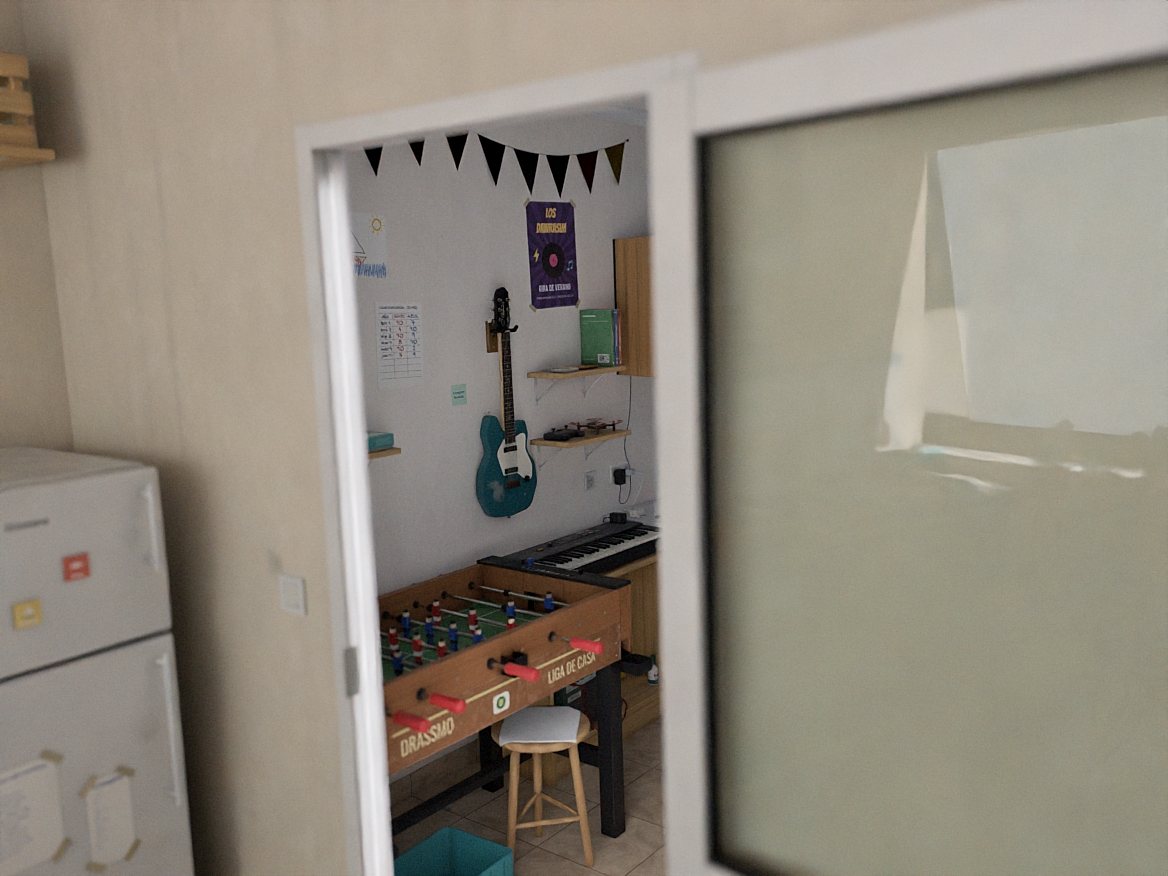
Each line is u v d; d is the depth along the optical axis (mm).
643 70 1508
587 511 4487
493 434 3877
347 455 2104
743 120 1319
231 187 2162
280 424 2174
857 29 1310
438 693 2639
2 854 2049
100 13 2366
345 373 2073
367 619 2159
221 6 2095
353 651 2151
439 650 2990
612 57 1540
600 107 1618
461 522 3882
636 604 4472
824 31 1336
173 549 2506
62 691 2115
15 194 2588
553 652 3093
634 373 4495
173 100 2243
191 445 2394
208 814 2572
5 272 2580
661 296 1455
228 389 2272
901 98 1173
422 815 3116
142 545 2225
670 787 1569
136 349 2482
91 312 2585
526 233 4059
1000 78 1084
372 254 3465
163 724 2293
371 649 2174
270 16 2007
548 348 4209
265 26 2020
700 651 1491
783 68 1268
